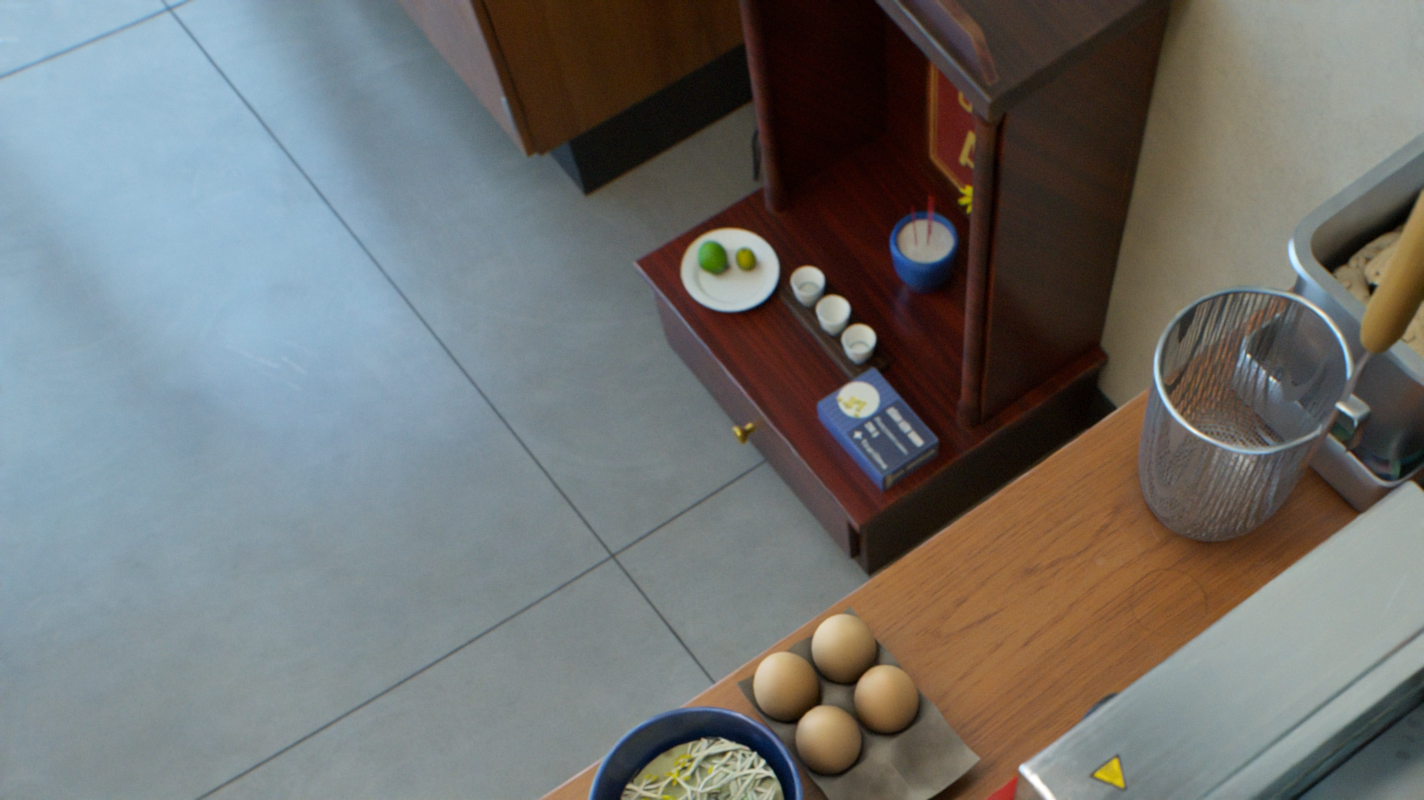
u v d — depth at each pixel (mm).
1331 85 1284
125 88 2182
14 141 2138
